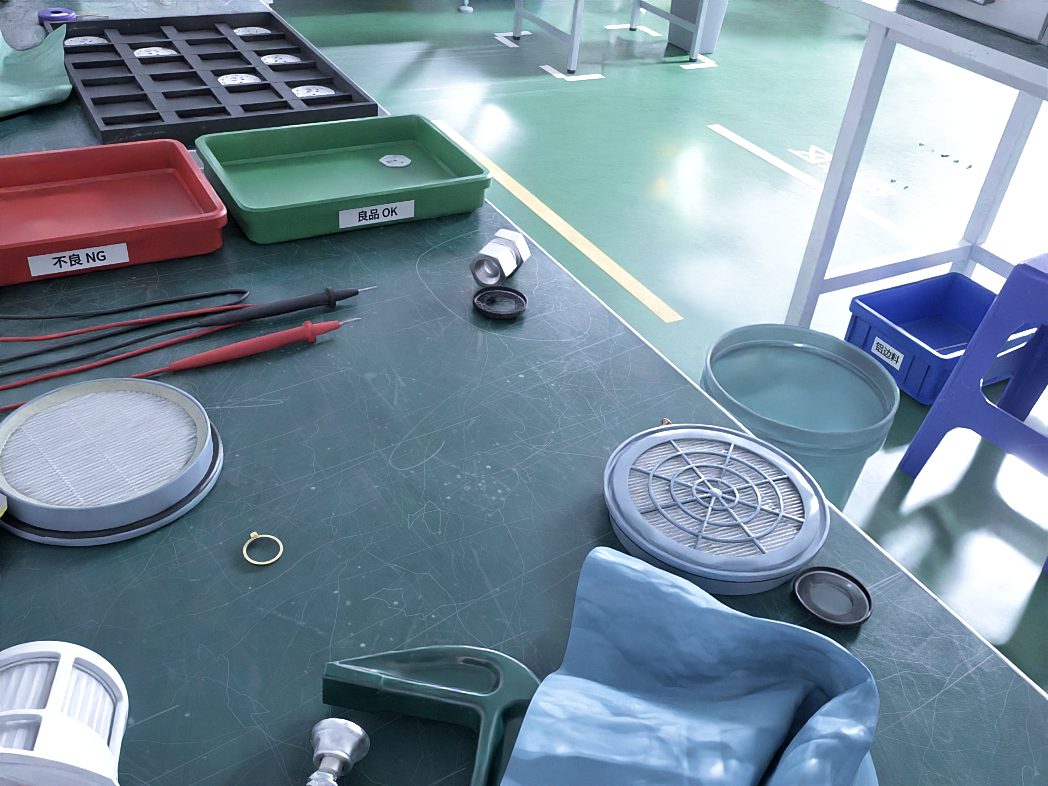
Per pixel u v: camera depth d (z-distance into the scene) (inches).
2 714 13.45
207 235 29.81
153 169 33.93
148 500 20.32
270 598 19.38
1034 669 58.08
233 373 25.42
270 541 20.65
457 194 33.49
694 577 20.35
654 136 124.82
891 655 19.58
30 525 20.03
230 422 23.77
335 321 27.08
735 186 113.82
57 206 31.36
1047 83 56.53
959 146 131.62
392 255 31.38
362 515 21.53
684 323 87.35
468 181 33.20
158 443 21.91
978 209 88.32
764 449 23.37
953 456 74.62
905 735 18.04
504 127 122.83
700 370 81.33
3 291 27.66
